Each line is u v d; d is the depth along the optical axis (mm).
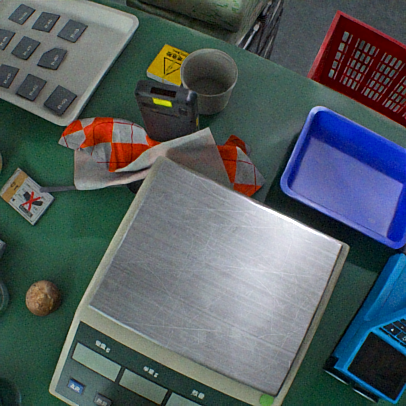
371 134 573
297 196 544
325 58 1390
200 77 622
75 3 632
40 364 511
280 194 585
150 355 441
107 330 446
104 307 434
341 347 502
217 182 494
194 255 453
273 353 428
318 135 607
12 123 601
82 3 626
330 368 493
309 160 596
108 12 623
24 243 554
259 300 443
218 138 604
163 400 444
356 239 572
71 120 567
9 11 657
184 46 645
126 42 607
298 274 451
